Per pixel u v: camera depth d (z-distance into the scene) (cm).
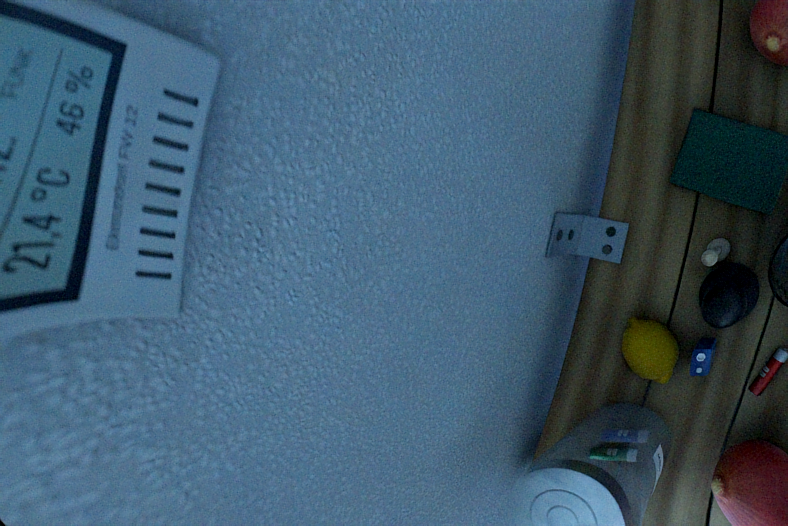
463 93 30.2
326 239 21.6
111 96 11.2
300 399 19.4
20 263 8.9
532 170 38.7
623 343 39.1
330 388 21.3
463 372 32.1
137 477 12.8
